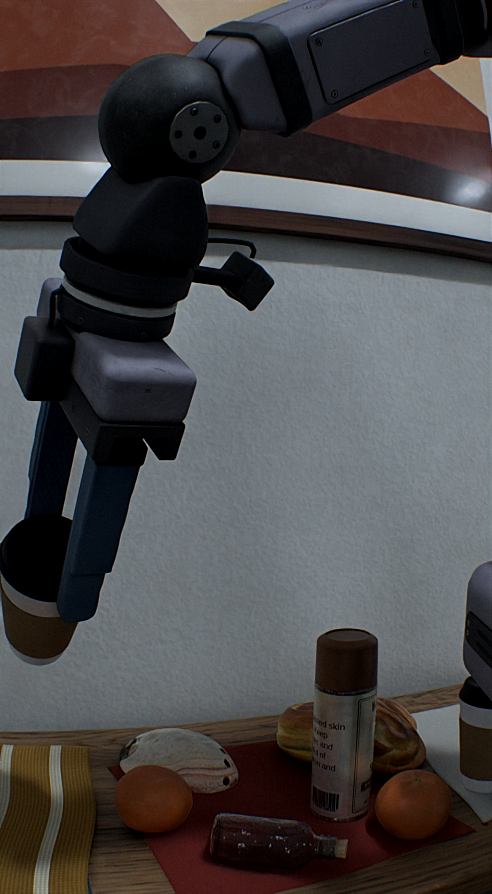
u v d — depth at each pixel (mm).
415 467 825
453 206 826
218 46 297
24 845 442
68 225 702
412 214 808
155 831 479
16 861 418
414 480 825
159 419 326
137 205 299
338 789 506
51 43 676
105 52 695
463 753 545
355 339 799
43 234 695
